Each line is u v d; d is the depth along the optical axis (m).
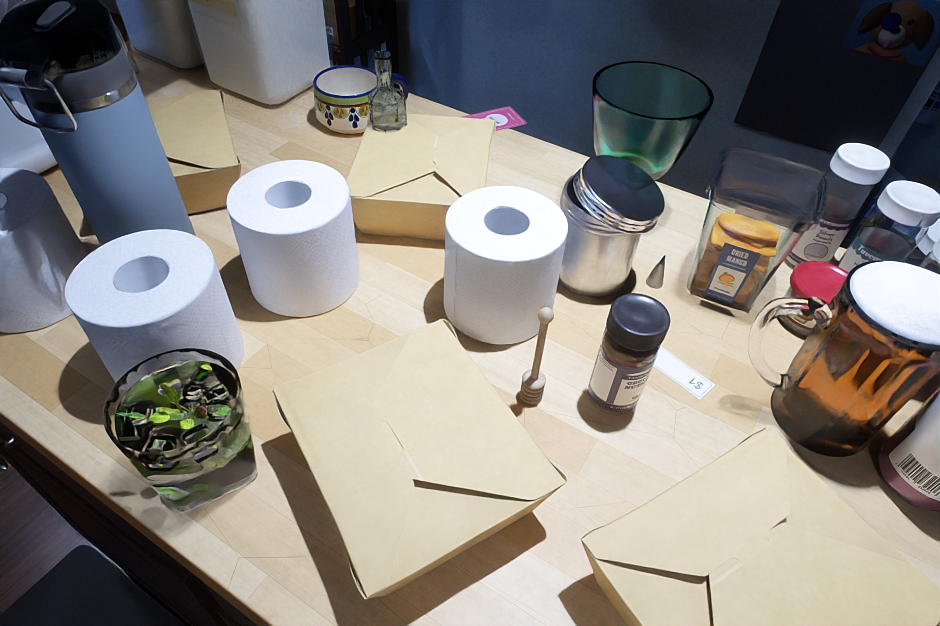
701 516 0.407
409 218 0.653
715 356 0.585
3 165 0.687
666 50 1.749
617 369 0.489
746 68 1.666
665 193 0.760
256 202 0.546
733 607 0.368
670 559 0.386
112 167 0.494
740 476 0.427
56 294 0.564
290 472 0.485
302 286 0.567
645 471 0.499
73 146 0.475
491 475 0.422
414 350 0.494
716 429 0.529
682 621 0.367
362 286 0.629
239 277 0.631
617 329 0.465
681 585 0.382
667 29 1.713
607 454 0.508
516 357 0.574
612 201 0.554
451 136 0.710
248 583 0.427
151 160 0.516
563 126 2.079
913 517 0.481
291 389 0.461
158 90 0.880
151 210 0.536
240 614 0.561
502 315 0.552
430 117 0.745
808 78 1.591
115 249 0.497
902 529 0.474
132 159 0.500
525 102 2.102
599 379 0.513
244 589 0.425
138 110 0.491
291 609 0.417
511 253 0.512
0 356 0.551
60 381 0.535
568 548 0.453
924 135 2.000
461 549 0.421
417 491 0.418
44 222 0.532
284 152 0.787
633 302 0.480
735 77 1.695
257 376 0.547
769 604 0.371
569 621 0.419
